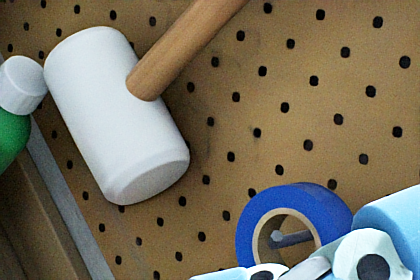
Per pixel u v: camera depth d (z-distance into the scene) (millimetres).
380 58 459
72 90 517
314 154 490
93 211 610
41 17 628
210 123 536
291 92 496
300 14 488
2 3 655
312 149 490
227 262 537
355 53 468
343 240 145
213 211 540
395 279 146
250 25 511
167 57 492
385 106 459
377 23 458
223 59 525
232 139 526
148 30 562
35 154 680
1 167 582
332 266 144
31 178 665
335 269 144
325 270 144
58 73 524
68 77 519
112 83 512
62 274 646
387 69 457
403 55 450
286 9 494
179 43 485
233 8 468
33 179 666
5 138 563
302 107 492
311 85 487
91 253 648
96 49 521
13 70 553
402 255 147
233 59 521
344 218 431
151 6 559
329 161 484
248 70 514
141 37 567
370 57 462
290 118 498
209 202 542
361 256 145
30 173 667
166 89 557
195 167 547
